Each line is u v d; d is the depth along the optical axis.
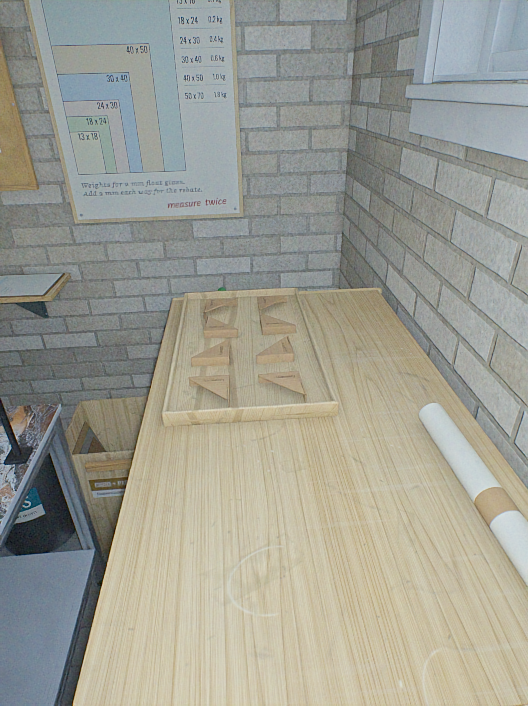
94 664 0.475
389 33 1.176
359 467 0.709
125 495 0.672
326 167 1.679
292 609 0.520
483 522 0.616
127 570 0.567
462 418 0.806
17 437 1.365
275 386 0.884
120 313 1.914
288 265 1.859
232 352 1.001
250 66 1.505
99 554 1.859
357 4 1.436
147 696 0.449
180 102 1.535
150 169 1.633
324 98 1.566
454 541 0.591
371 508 0.641
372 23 1.304
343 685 0.453
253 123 1.590
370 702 0.440
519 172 0.680
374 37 1.293
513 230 0.703
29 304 1.737
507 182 0.711
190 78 1.502
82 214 1.694
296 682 0.457
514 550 0.543
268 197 1.719
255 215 1.749
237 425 0.804
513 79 0.684
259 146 1.628
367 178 1.434
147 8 1.403
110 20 1.411
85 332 1.947
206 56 1.475
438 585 0.541
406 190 1.121
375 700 0.442
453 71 0.940
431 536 0.599
